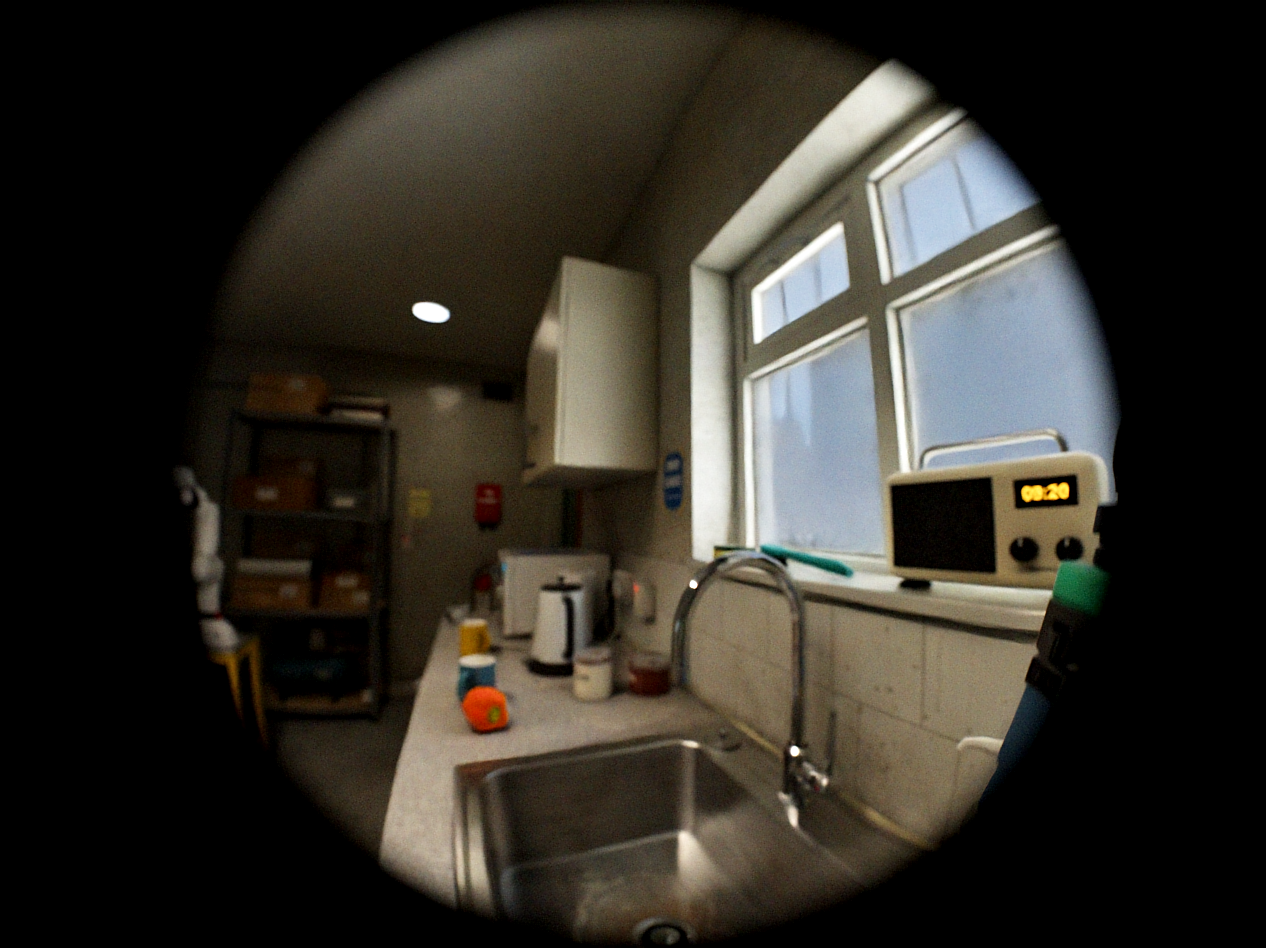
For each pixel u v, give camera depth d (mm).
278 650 2335
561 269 1214
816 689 618
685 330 1128
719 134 994
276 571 2328
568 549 1737
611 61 1006
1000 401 538
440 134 1220
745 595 805
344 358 2930
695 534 1031
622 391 1225
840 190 787
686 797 700
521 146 1300
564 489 3035
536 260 1967
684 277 1150
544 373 1408
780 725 683
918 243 659
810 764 526
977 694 398
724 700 845
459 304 2368
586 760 665
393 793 522
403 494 3004
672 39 937
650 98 1130
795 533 921
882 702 508
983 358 562
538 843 609
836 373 834
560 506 3066
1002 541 418
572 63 1008
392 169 1346
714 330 1120
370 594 2530
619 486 1580
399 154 1281
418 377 3127
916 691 466
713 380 1101
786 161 753
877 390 707
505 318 2556
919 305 661
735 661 820
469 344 2936
